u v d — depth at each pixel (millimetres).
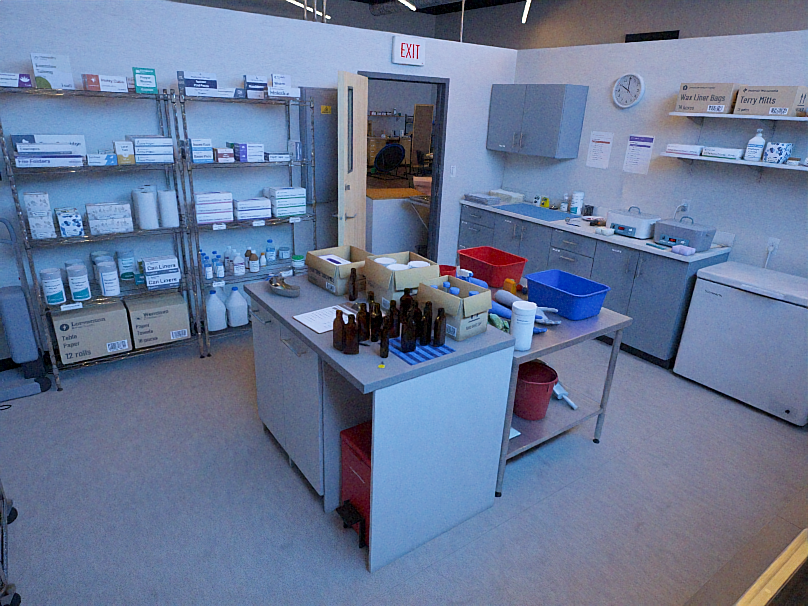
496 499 2586
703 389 3725
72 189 3405
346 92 3613
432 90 15881
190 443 2891
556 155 4701
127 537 2270
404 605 2022
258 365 2812
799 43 3406
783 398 3308
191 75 3262
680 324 3858
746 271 3581
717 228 4002
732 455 3015
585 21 11432
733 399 3613
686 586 2166
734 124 3785
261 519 2397
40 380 3275
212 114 3754
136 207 3431
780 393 3316
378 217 6049
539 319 2640
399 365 1931
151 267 3440
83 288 3245
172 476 2638
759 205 3748
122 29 3293
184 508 2440
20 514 2368
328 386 2214
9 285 3373
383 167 13191
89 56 3240
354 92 3867
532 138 4869
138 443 2872
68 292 3580
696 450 3043
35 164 2905
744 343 3434
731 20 9209
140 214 3330
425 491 2188
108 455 2768
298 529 2351
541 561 2247
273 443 2922
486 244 5225
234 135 3889
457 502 2353
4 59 3018
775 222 3687
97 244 3590
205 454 2808
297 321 2268
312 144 3797
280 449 2875
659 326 3890
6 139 3135
